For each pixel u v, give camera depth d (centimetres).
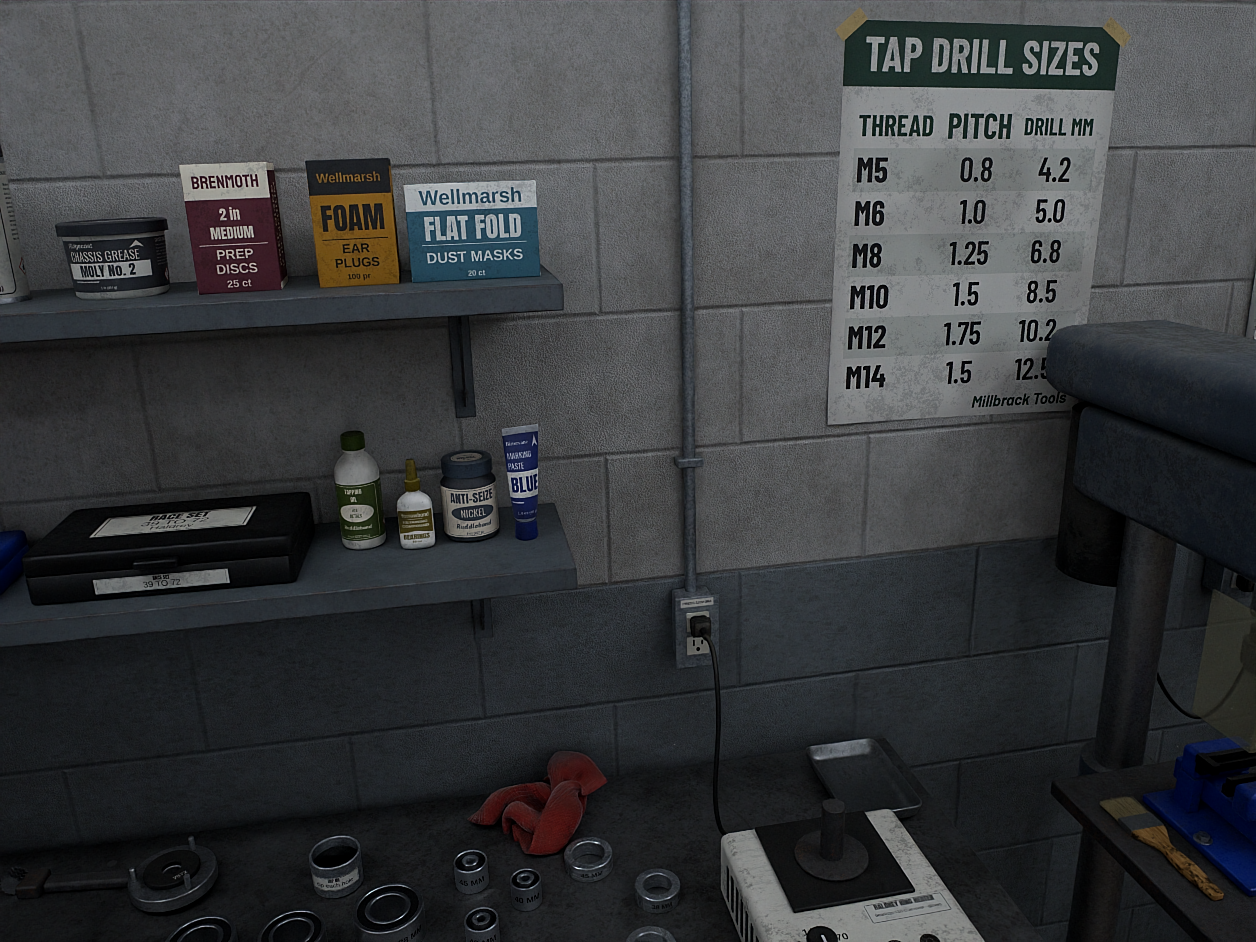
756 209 132.5
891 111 132.0
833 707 158.7
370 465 121.1
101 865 134.1
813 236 135.1
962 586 156.6
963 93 133.1
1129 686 143.9
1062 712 168.2
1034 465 152.6
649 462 140.3
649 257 131.7
